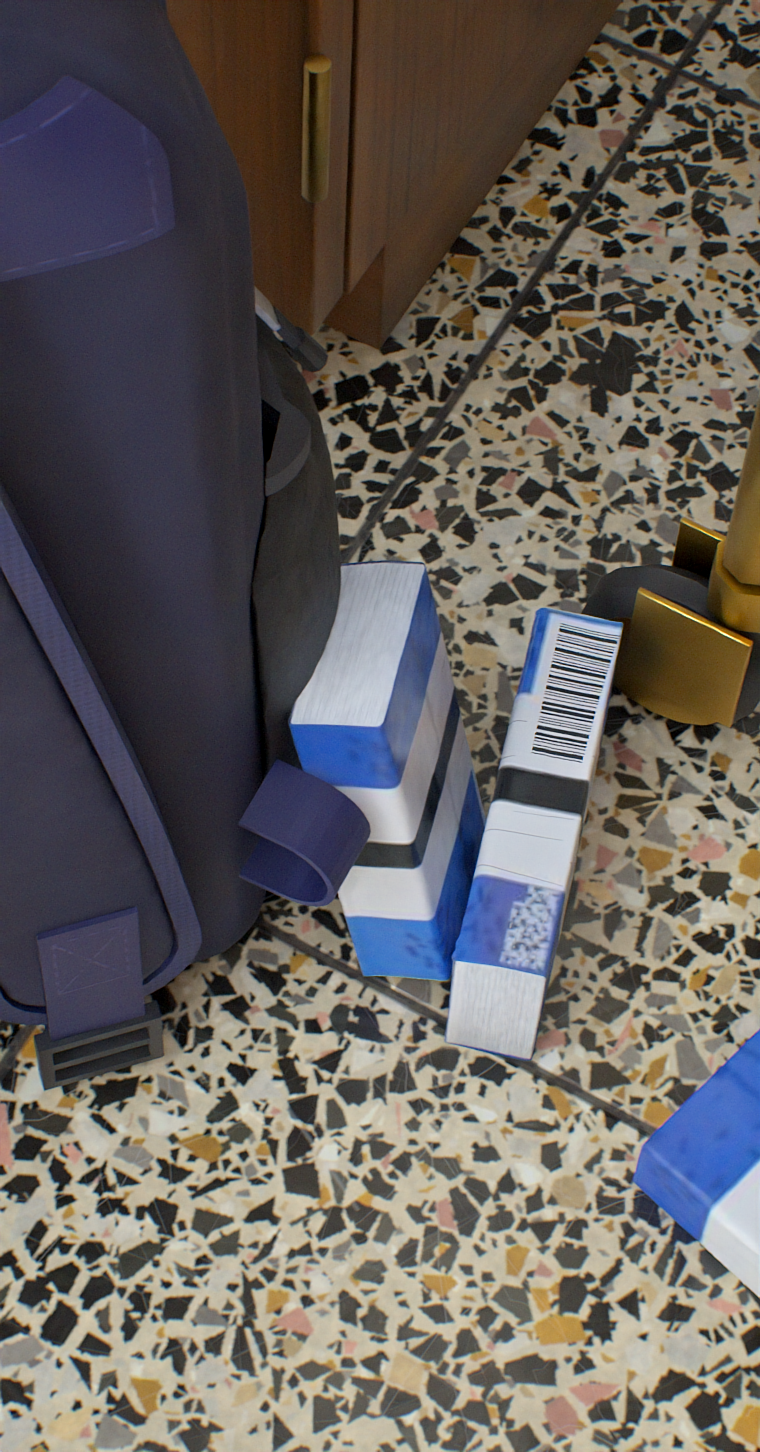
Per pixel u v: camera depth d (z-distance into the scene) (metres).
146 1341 0.828
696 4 1.059
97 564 0.681
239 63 0.805
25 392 0.621
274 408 0.741
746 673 0.885
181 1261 0.839
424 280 0.995
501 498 0.960
